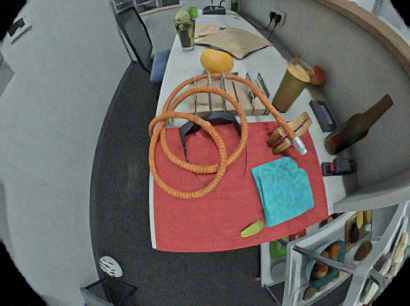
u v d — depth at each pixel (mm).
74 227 519
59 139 561
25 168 219
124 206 868
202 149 277
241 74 382
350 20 105
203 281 618
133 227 798
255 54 446
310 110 324
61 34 320
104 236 729
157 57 929
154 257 700
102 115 1123
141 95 1363
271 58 439
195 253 731
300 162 258
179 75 385
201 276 640
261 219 214
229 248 192
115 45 1145
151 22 1134
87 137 896
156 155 273
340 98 282
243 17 762
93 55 819
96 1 472
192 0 1118
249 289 558
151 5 1072
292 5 311
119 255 669
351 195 189
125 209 858
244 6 798
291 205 206
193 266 681
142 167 1012
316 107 310
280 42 535
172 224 214
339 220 351
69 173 635
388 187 72
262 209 222
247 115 310
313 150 269
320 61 325
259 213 219
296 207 203
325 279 187
